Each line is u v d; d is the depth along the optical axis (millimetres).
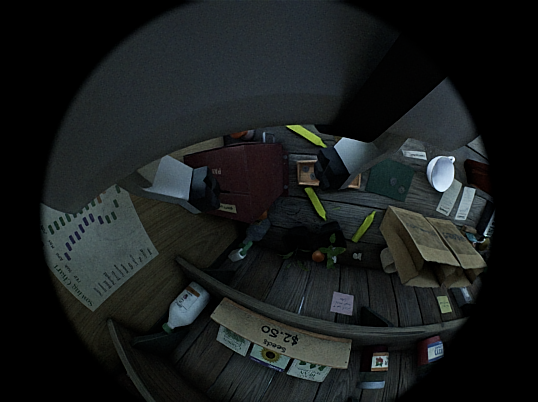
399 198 272
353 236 401
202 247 433
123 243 184
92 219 114
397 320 209
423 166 195
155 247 267
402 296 272
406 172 232
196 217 396
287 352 147
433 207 213
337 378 133
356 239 391
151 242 255
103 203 136
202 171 55
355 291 363
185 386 96
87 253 98
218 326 300
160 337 174
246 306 223
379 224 341
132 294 188
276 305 369
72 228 70
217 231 500
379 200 312
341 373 142
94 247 116
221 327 222
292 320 181
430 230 181
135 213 211
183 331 247
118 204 170
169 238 308
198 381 133
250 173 236
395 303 263
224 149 219
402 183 251
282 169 400
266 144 275
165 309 277
